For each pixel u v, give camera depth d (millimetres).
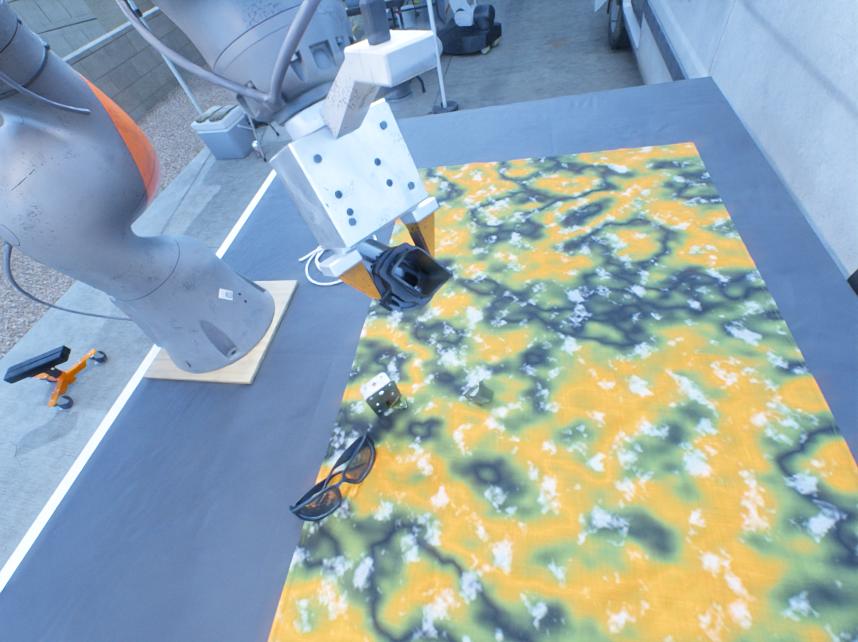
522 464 539
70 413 1963
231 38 228
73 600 554
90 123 492
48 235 491
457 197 952
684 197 791
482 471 545
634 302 661
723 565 430
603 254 743
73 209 494
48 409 2013
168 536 582
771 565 422
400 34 201
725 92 1172
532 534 485
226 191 3096
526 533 487
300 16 178
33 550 614
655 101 1034
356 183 286
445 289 770
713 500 468
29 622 548
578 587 444
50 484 1724
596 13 3778
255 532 559
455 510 521
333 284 850
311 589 499
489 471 543
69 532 620
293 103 261
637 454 517
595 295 688
